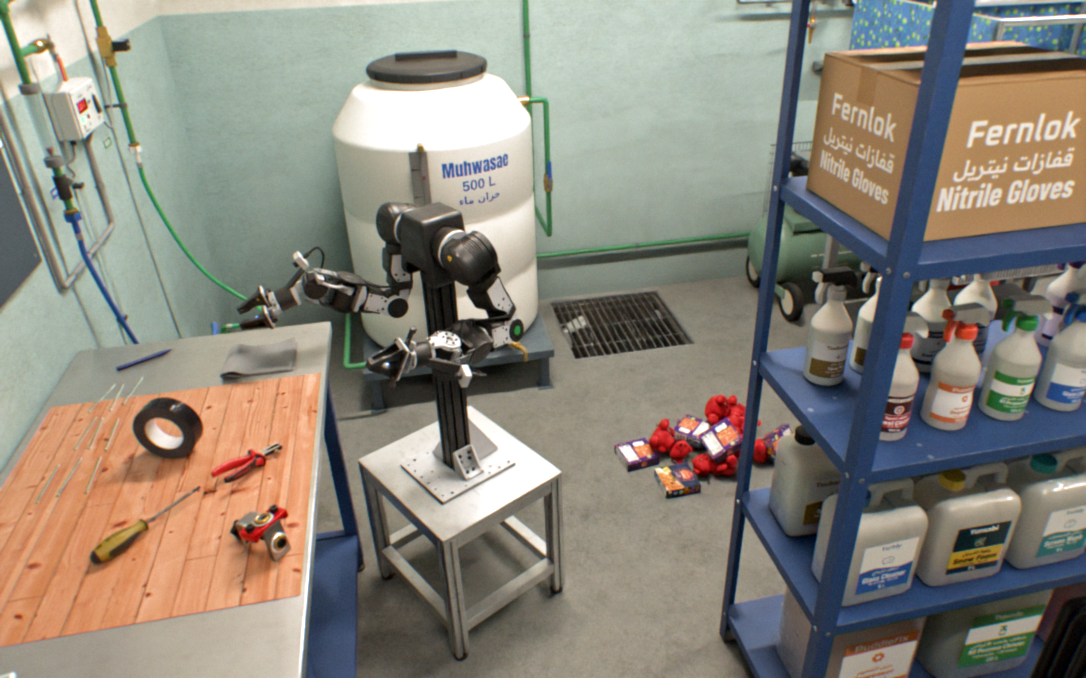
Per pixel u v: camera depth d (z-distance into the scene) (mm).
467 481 2161
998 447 1498
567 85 3655
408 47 3419
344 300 1974
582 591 2432
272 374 1915
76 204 2153
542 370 3390
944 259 1251
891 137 1271
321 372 1919
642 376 3501
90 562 1375
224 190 3533
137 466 1608
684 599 2399
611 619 2337
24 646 1222
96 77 2409
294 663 1191
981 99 1207
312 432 1704
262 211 3617
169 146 3098
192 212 3321
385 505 2786
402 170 2847
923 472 1478
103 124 2423
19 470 1601
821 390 1678
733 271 4353
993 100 1213
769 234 1654
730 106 3884
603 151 3850
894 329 1288
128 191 2575
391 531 2672
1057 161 1299
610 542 2614
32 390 1789
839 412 1607
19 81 1904
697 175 4024
